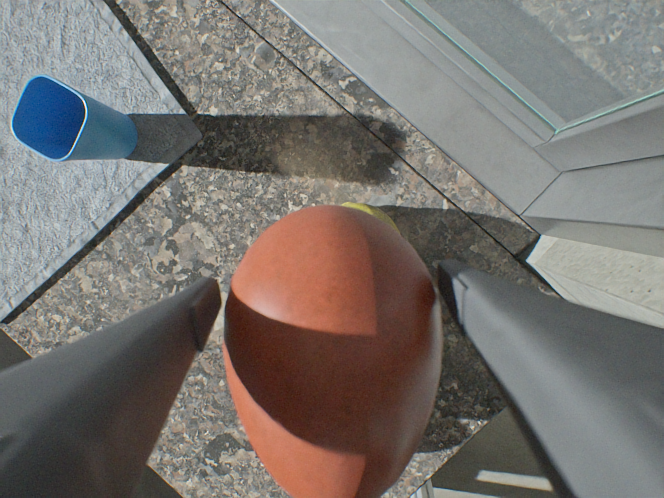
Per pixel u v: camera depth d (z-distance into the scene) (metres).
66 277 0.485
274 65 0.431
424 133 0.414
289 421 0.087
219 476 0.485
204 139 0.448
